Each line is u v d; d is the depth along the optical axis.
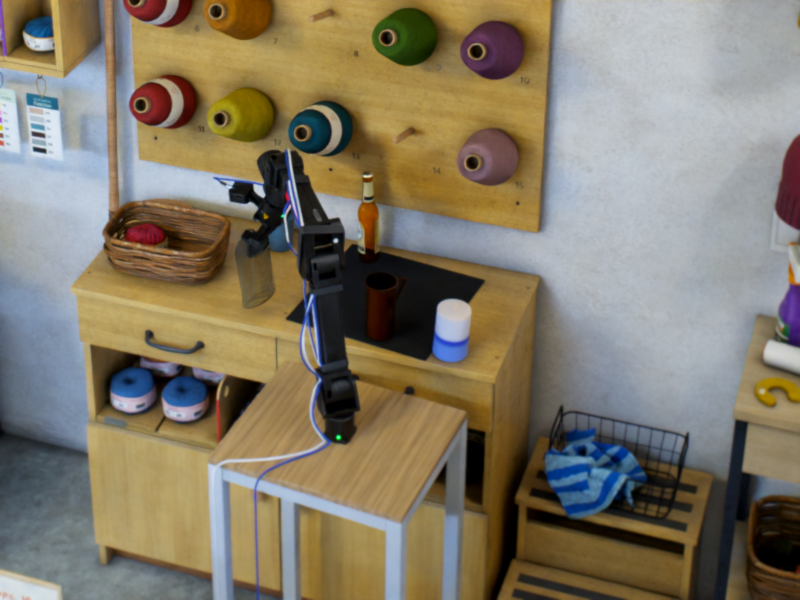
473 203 4.158
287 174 3.752
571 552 4.198
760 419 3.739
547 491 4.189
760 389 3.791
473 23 3.960
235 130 4.081
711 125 3.897
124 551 4.602
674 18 3.821
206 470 4.298
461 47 3.795
